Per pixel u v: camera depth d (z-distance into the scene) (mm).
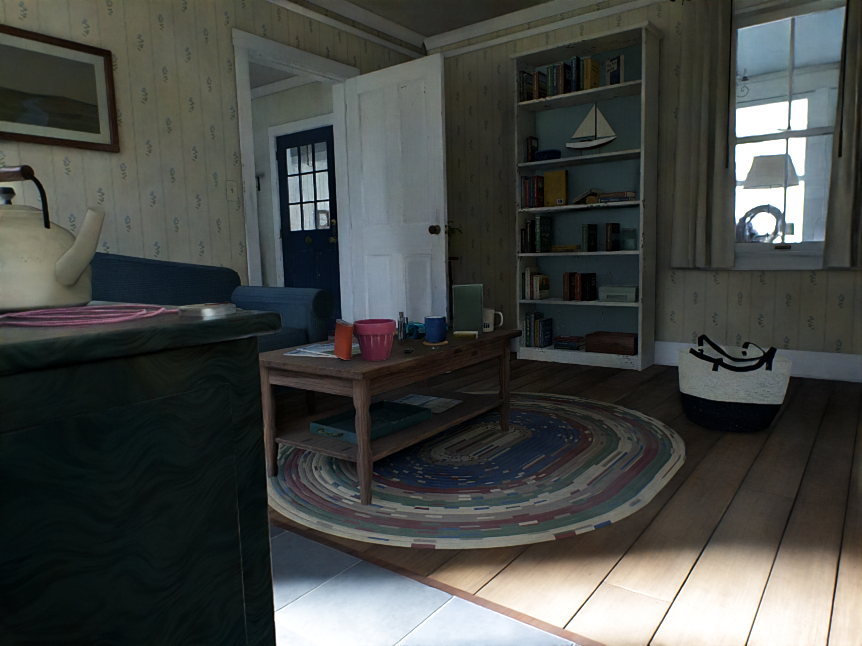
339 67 4182
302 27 3928
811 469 2145
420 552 1626
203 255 3434
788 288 3616
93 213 835
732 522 1754
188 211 3347
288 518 1857
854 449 2363
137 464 633
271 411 2153
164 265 3037
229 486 726
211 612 714
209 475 703
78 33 2852
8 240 825
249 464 755
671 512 1829
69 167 2849
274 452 2173
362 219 4292
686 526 1736
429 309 4005
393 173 4062
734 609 1336
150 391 647
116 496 617
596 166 4223
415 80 3870
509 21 4489
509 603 1382
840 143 3226
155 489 650
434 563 1567
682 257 3850
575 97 4047
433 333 2268
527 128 4375
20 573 550
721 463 2227
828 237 3356
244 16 3574
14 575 546
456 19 4529
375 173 4173
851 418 2748
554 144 4392
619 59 3900
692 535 1681
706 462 2241
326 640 1257
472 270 4951
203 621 706
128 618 633
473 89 4759
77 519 588
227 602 731
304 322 3015
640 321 3880
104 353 587
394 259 4140
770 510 1826
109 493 611
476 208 4862
